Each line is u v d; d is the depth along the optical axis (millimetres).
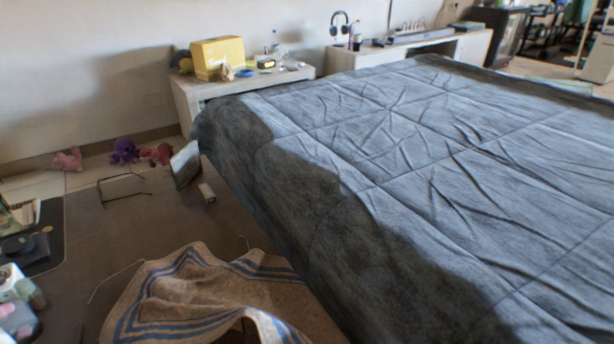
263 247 851
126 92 2076
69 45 1808
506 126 1196
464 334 558
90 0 1769
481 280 602
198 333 607
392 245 712
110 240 875
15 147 1888
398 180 907
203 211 975
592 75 3277
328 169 933
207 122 1457
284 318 677
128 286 709
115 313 659
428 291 618
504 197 839
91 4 1779
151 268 727
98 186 1016
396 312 635
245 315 549
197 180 1113
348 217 798
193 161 1102
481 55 3314
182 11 2038
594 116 1271
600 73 3220
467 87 1571
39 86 1819
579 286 609
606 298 582
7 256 784
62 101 1911
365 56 2454
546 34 4119
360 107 1354
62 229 906
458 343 557
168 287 672
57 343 639
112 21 1865
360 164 977
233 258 819
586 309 567
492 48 3448
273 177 1002
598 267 646
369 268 695
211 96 1928
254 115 1272
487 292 584
